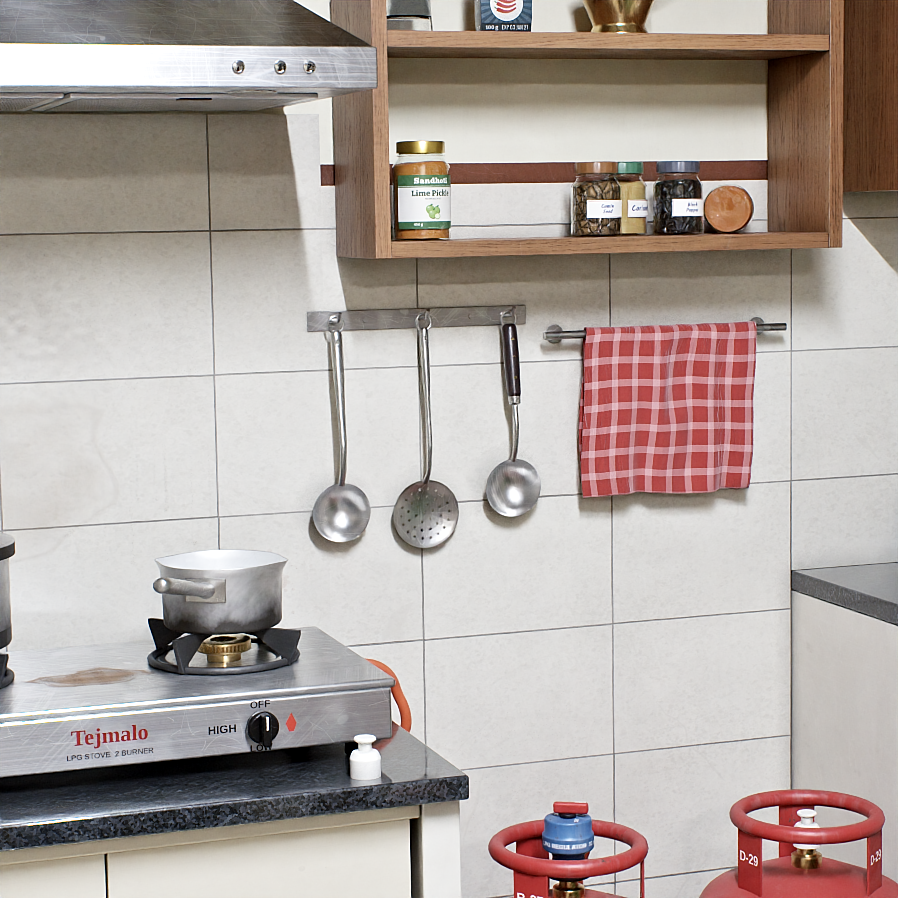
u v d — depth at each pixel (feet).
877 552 10.976
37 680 8.554
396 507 10.028
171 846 8.039
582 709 10.521
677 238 9.756
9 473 9.495
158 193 9.587
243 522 9.866
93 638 9.691
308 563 9.988
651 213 10.379
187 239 9.651
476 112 10.065
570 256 10.264
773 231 10.521
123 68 7.980
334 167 9.867
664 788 10.711
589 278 10.307
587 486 10.245
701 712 10.737
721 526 10.670
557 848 9.044
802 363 10.728
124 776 8.323
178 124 9.586
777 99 10.413
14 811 7.861
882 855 10.118
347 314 9.918
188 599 8.615
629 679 10.588
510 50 9.548
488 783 10.396
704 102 10.441
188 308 9.683
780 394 10.705
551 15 10.139
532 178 10.189
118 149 9.510
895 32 9.976
